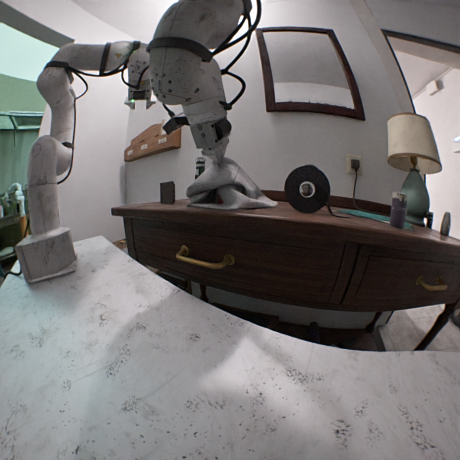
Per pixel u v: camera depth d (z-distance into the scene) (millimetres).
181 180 796
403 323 358
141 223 346
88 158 699
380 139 346
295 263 217
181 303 172
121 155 934
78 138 582
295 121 504
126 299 166
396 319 425
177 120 244
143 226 341
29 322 56
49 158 141
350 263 184
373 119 330
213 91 173
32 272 124
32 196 127
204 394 69
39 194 139
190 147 729
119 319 131
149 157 860
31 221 134
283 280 230
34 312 75
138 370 80
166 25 51
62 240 192
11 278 90
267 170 608
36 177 125
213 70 149
